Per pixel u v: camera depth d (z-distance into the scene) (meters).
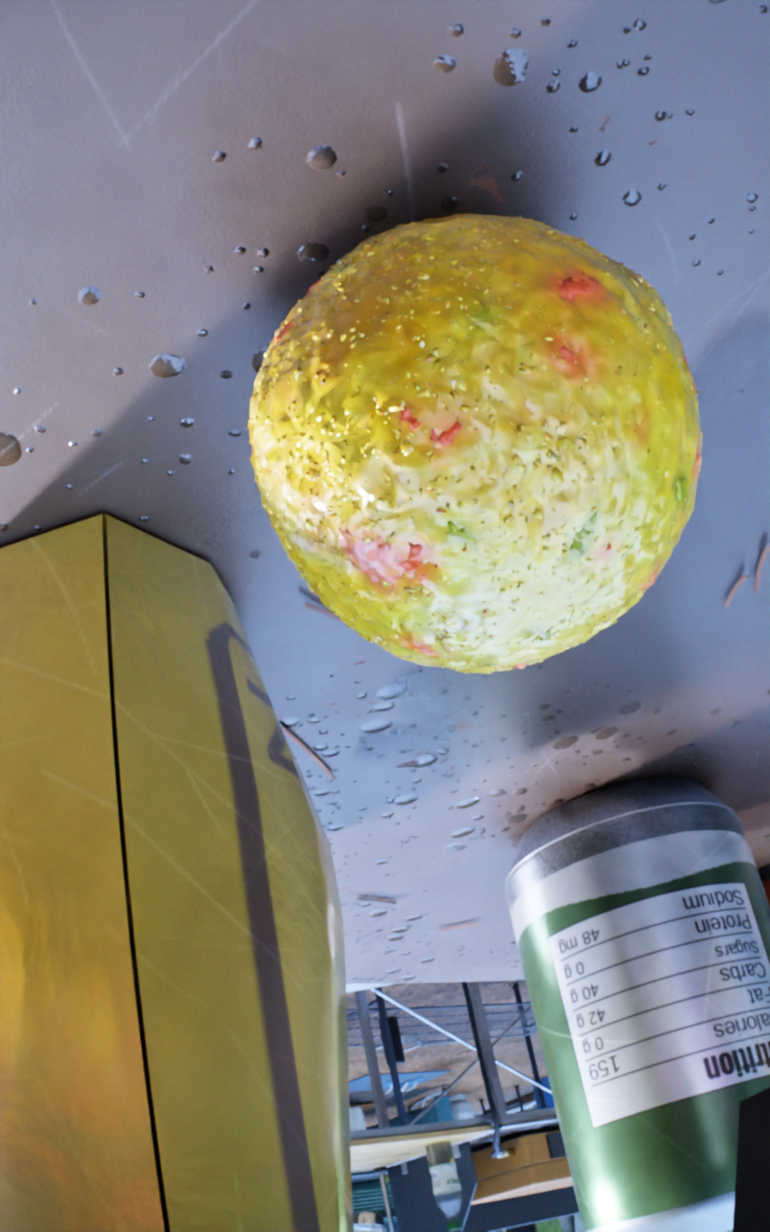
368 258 0.108
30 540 0.158
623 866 0.257
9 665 0.147
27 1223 0.107
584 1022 0.247
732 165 0.126
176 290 0.128
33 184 0.112
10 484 0.150
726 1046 0.231
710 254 0.138
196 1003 0.125
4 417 0.139
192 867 0.137
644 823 0.262
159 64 0.103
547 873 0.268
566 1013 0.252
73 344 0.132
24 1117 0.114
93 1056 0.117
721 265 0.139
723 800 0.304
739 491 0.182
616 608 0.113
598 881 0.258
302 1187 0.121
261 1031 0.130
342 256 0.129
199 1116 0.117
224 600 0.174
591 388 0.100
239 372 0.141
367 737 0.230
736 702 0.251
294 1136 0.124
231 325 0.135
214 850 0.141
